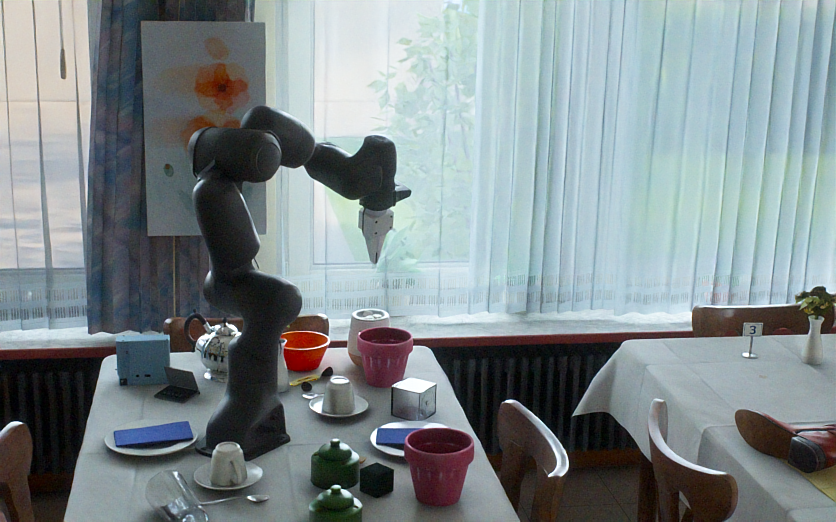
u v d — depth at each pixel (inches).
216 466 99.22
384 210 118.82
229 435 105.36
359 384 123.13
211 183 100.30
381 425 113.17
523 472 110.87
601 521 159.28
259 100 145.37
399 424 111.56
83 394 153.60
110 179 147.31
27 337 152.54
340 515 91.13
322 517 91.17
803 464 104.73
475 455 107.21
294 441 109.19
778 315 145.77
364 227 119.83
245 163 99.14
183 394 118.29
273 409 108.00
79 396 153.49
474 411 166.64
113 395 118.75
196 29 142.14
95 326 151.72
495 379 161.61
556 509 98.50
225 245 101.76
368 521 94.88
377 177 114.29
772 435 107.85
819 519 96.99
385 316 126.90
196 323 134.46
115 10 142.59
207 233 101.56
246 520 94.57
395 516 95.78
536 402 163.31
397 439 107.72
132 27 143.53
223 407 107.10
